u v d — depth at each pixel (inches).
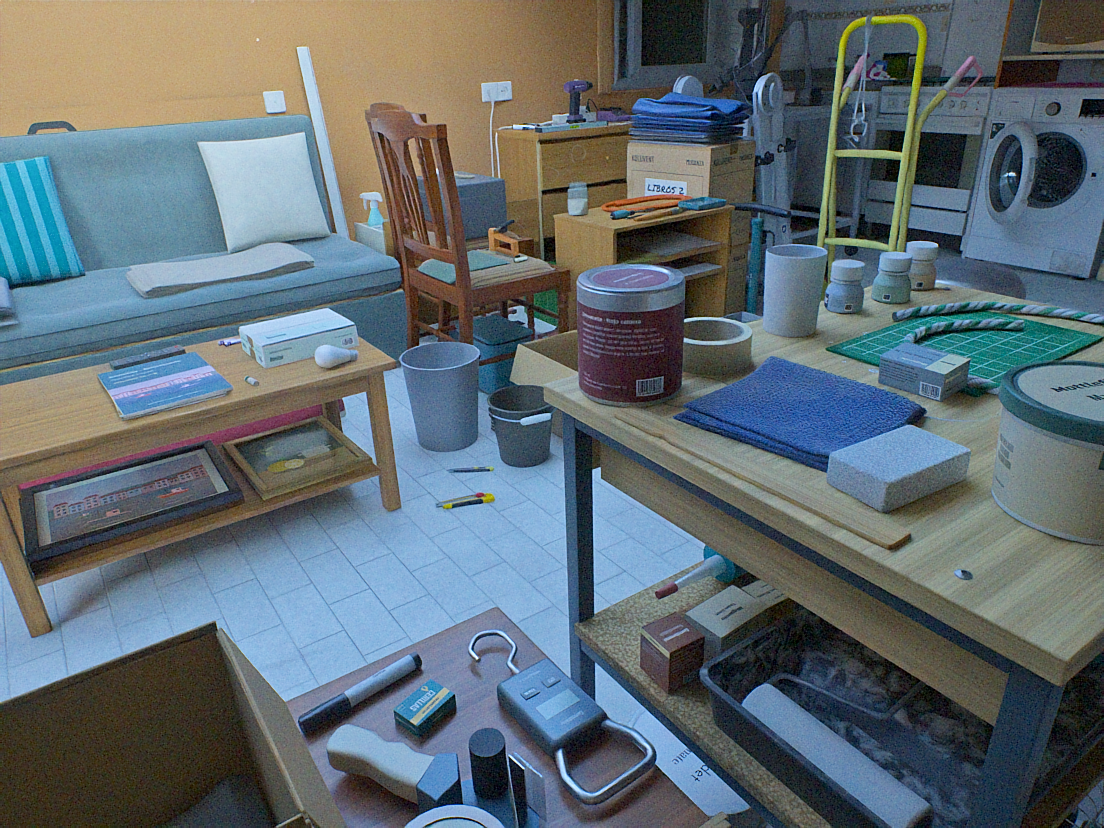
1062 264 146.95
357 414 103.85
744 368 34.39
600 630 37.86
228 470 76.42
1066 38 141.28
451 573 70.79
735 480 25.55
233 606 67.75
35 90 111.47
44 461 61.27
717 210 104.38
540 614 65.07
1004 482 22.95
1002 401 22.44
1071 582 20.10
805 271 36.25
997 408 29.66
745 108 112.17
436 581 69.79
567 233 104.04
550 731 28.13
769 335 38.21
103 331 93.95
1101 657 33.14
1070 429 20.37
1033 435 21.45
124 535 68.01
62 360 92.92
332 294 108.42
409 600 67.49
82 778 23.64
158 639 64.21
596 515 78.66
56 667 61.67
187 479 76.05
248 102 127.46
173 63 119.81
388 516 80.14
